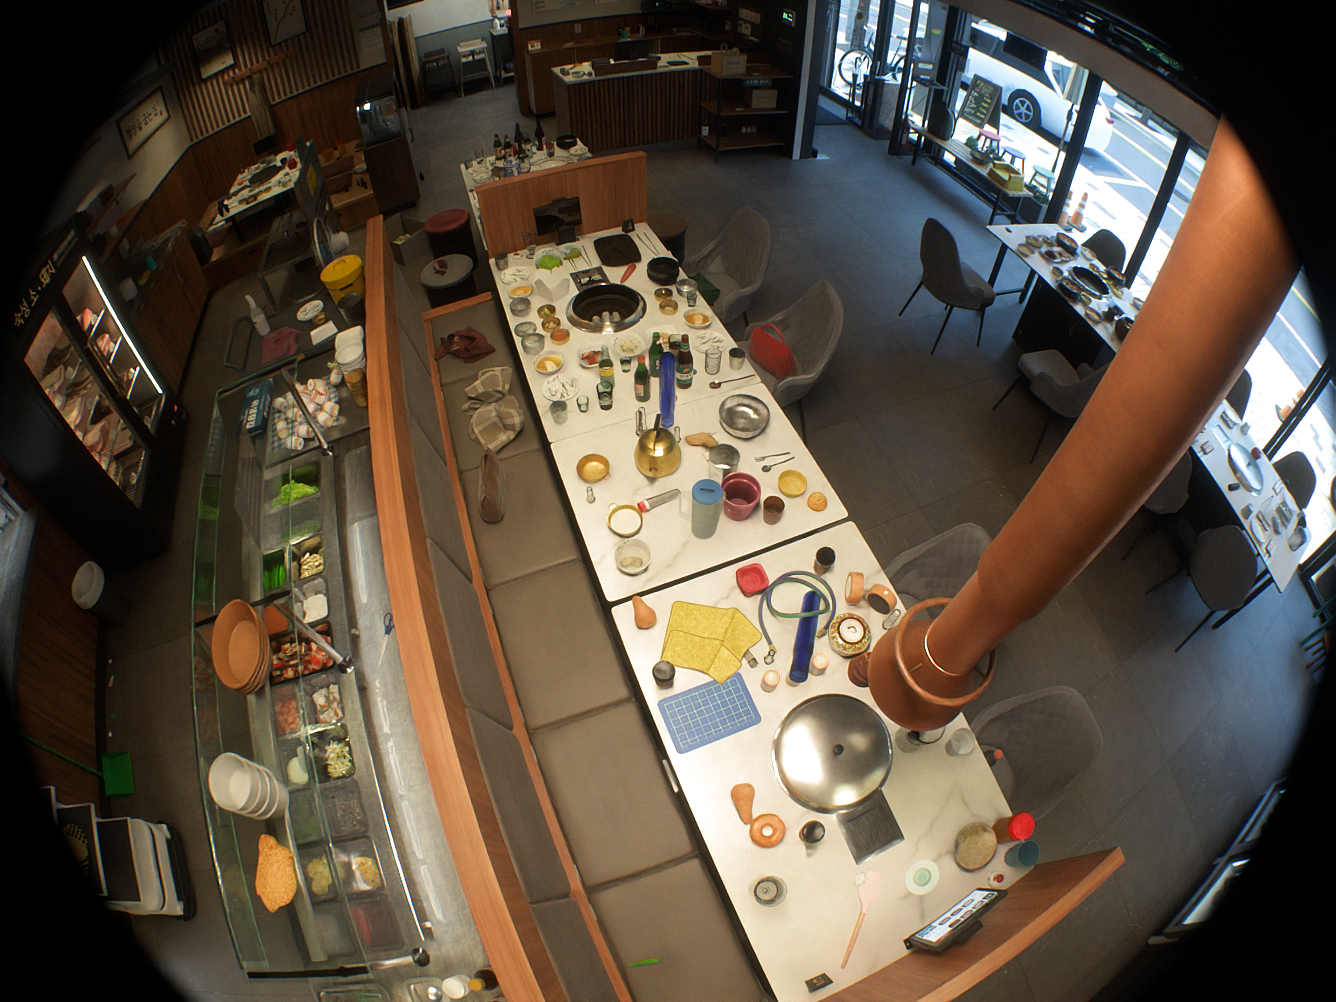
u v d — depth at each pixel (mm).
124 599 2612
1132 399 449
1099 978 1574
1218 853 1771
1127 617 2645
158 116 3565
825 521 2149
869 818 1576
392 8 4460
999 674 2531
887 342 3781
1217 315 322
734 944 1591
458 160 5509
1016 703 1809
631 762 1954
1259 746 2058
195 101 4059
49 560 2091
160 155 3768
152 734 2250
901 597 2271
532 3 5039
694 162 5260
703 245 4376
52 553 2134
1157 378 410
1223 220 275
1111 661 2513
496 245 3056
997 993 1663
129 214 3150
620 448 2332
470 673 1757
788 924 1405
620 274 2963
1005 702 1849
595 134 5041
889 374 3610
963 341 3827
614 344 2627
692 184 4976
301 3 3825
